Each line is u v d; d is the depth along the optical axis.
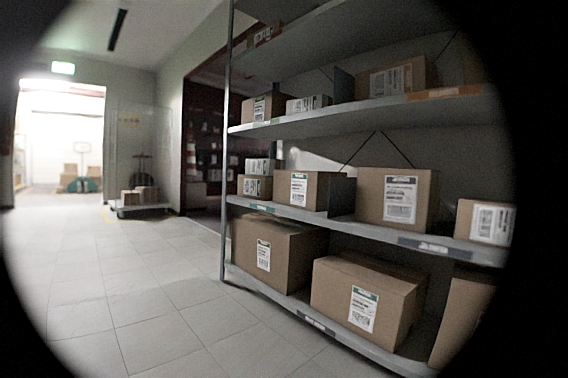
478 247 0.516
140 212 3.471
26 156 5.914
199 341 0.916
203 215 3.464
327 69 1.333
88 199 4.431
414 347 0.697
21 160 5.829
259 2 1.298
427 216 0.650
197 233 2.513
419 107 0.648
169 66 3.625
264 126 1.116
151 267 1.603
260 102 1.267
